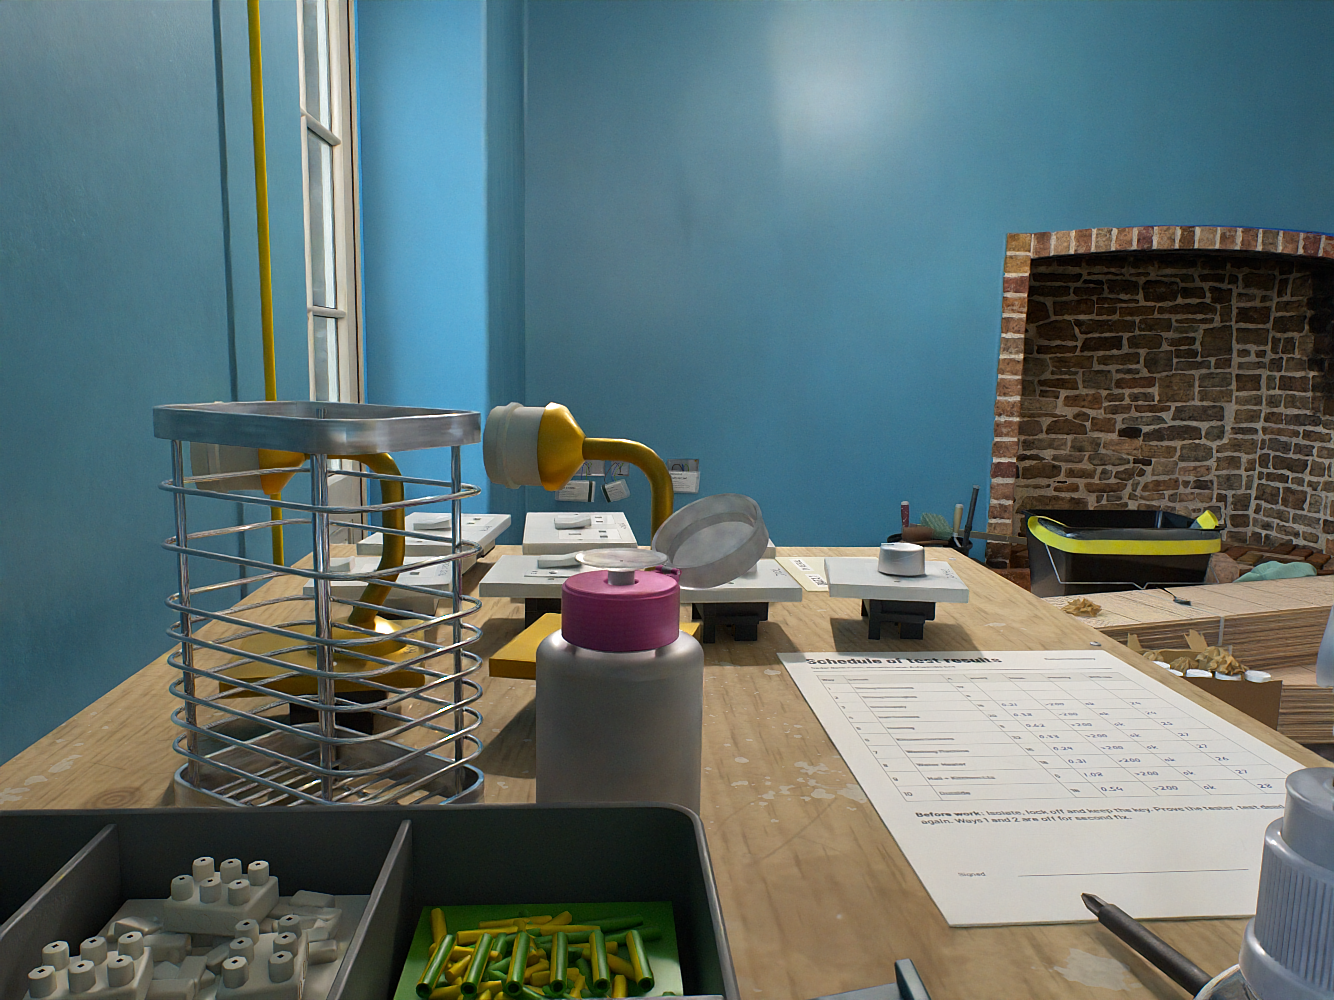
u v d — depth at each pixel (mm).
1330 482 4799
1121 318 5180
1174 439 5280
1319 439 4871
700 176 4174
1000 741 481
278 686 440
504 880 305
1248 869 363
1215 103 4278
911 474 4425
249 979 235
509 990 250
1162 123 4275
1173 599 2673
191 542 809
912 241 4275
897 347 4337
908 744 475
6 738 559
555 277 4193
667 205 4182
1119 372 5208
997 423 4394
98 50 654
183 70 786
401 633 323
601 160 4137
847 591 638
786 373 4320
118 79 682
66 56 615
